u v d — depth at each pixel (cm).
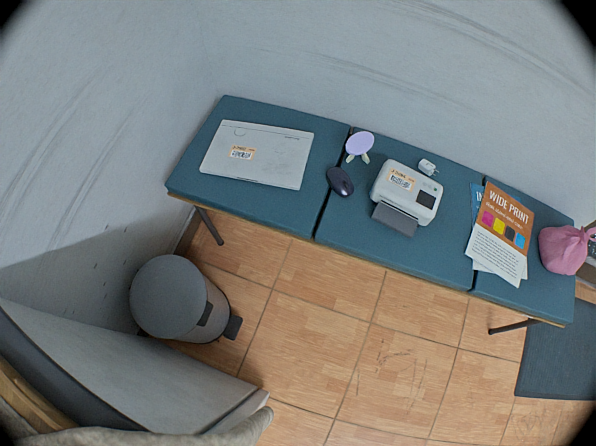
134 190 81.7
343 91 86.7
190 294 81.8
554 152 67.2
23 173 42.6
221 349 111.1
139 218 88.5
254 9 68.4
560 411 88.8
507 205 81.4
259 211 82.5
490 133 75.7
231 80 98.0
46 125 44.4
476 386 100.9
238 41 80.9
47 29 33.8
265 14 69.2
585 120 51.5
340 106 92.9
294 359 109.5
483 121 73.4
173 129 89.9
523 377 99.2
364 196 83.9
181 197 89.9
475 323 111.7
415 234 79.3
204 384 70.4
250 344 111.9
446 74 66.2
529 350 103.9
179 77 81.4
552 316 67.8
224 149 88.3
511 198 82.3
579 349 99.9
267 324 114.9
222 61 90.6
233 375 107.1
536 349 103.6
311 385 105.4
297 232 81.5
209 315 81.8
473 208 81.6
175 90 82.4
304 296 119.0
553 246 68.6
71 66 44.1
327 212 82.1
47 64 38.2
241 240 128.4
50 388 28.4
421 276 77.0
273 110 96.8
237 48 83.6
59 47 38.8
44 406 25.8
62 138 50.0
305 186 85.3
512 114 65.8
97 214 69.1
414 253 77.2
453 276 74.4
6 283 43.1
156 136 82.9
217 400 59.6
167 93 79.5
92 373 36.8
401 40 63.2
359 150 83.1
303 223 81.0
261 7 67.3
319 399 103.1
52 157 49.0
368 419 99.1
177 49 74.3
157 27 62.2
